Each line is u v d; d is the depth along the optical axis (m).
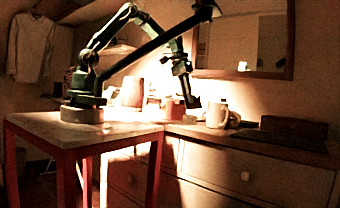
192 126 0.744
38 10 1.969
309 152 0.454
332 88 0.735
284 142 0.544
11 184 0.593
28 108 2.046
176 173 0.733
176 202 0.729
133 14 0.671
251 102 0.983
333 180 0.409
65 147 0.388
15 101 1.927
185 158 0.710
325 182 0.421
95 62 0.628
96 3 1.563
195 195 0.677
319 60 0.770
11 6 1.740
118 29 0.651
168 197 0.755
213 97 1.125
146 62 1.479
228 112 0.691
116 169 0.974
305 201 0.449
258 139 0.565
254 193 0.544
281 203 0.490
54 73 2.238
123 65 0.525
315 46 0.779
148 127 0.668
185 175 0.707
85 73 0.609
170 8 1.341
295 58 0.841
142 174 0.851
